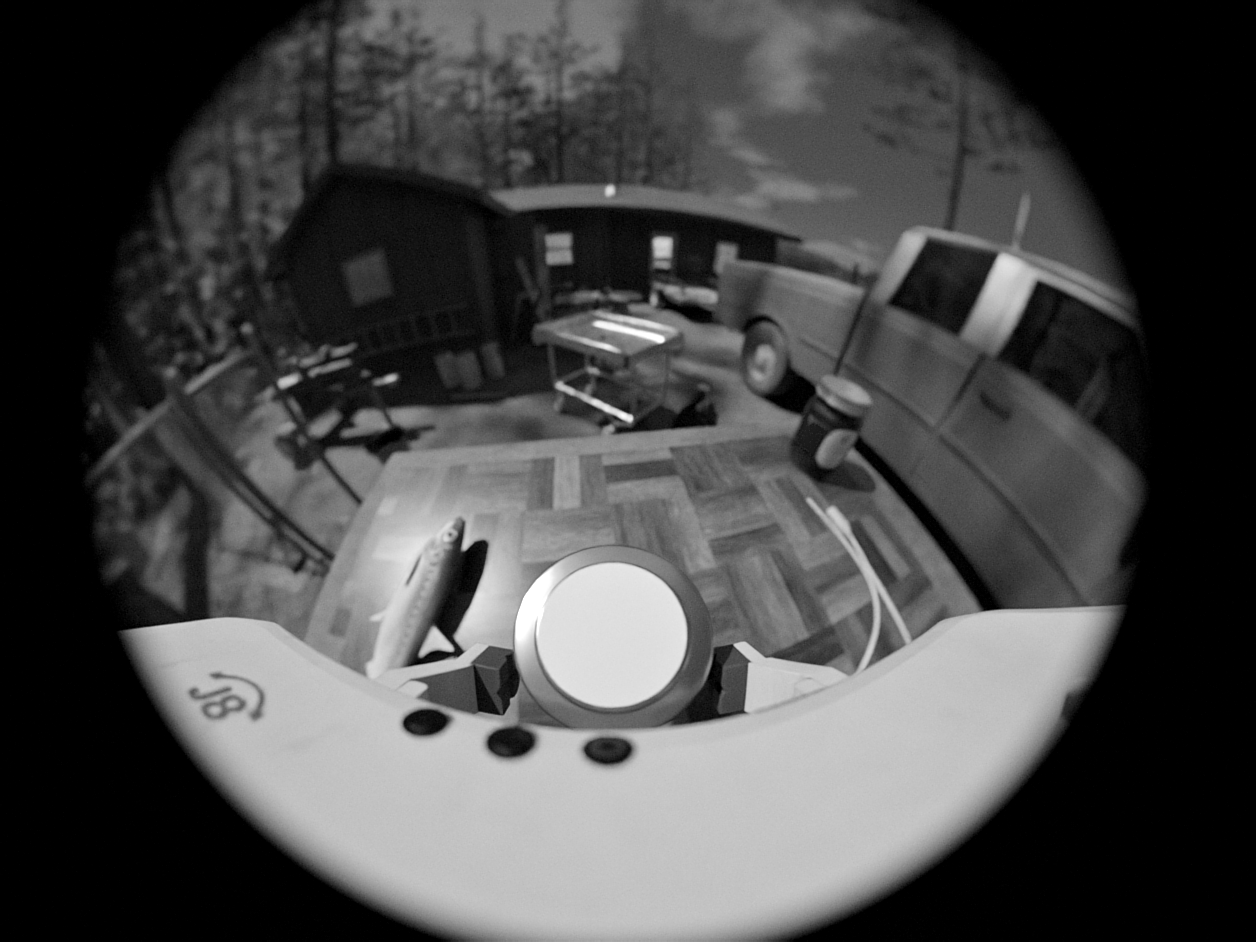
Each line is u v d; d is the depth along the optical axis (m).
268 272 1.425
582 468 0.326
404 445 1.562
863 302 1.194
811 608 0.178
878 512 0.252
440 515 0.259
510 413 2.262
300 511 1.211
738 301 2.577
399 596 0.154
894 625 0.142
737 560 0.226
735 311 2.682
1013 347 0.644
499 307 3.656
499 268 3.289
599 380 2.761
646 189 7.406
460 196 1.989
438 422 2.155
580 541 0.246
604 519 0.268
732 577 0.213
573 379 2.781
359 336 2.682
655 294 5.569
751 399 2.519
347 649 0.125
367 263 3.316
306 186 2.733
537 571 0.219
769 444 0.365
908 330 0.911
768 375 2.338
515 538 0.245
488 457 0.341
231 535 0.824
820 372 1.668
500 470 0.320
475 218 2.448
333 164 1.068
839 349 1.440
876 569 0.194
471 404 2.395
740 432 0.391
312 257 1.771
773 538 0.242
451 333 3.039
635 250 6.941
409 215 1.957
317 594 0.819
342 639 0.130
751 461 0.337
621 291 7.751
